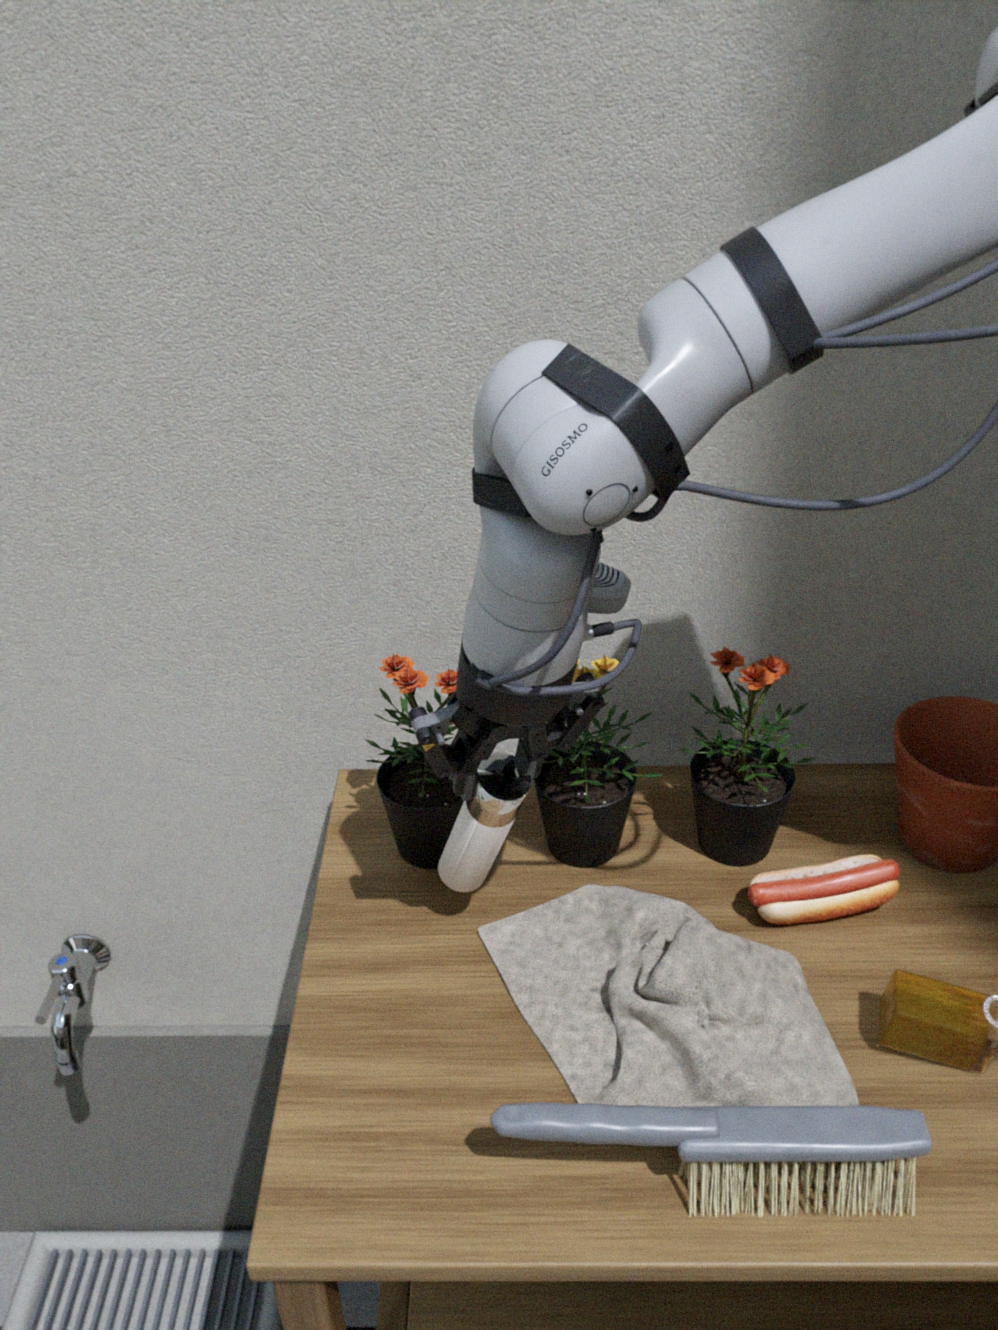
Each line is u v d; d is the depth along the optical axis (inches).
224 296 37.94
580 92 34.49
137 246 37.11
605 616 44.44
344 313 38.20
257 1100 60.06
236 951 54.85
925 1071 35.20
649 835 43.59
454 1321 52.30
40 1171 63.75
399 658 39.64
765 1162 32.97
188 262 37.36
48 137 35.37
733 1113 31.46
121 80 34.48
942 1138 33.42
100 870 52.10
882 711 46.71
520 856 42.89
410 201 36.24
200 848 51.29
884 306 23.92
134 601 44.36
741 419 40.02
